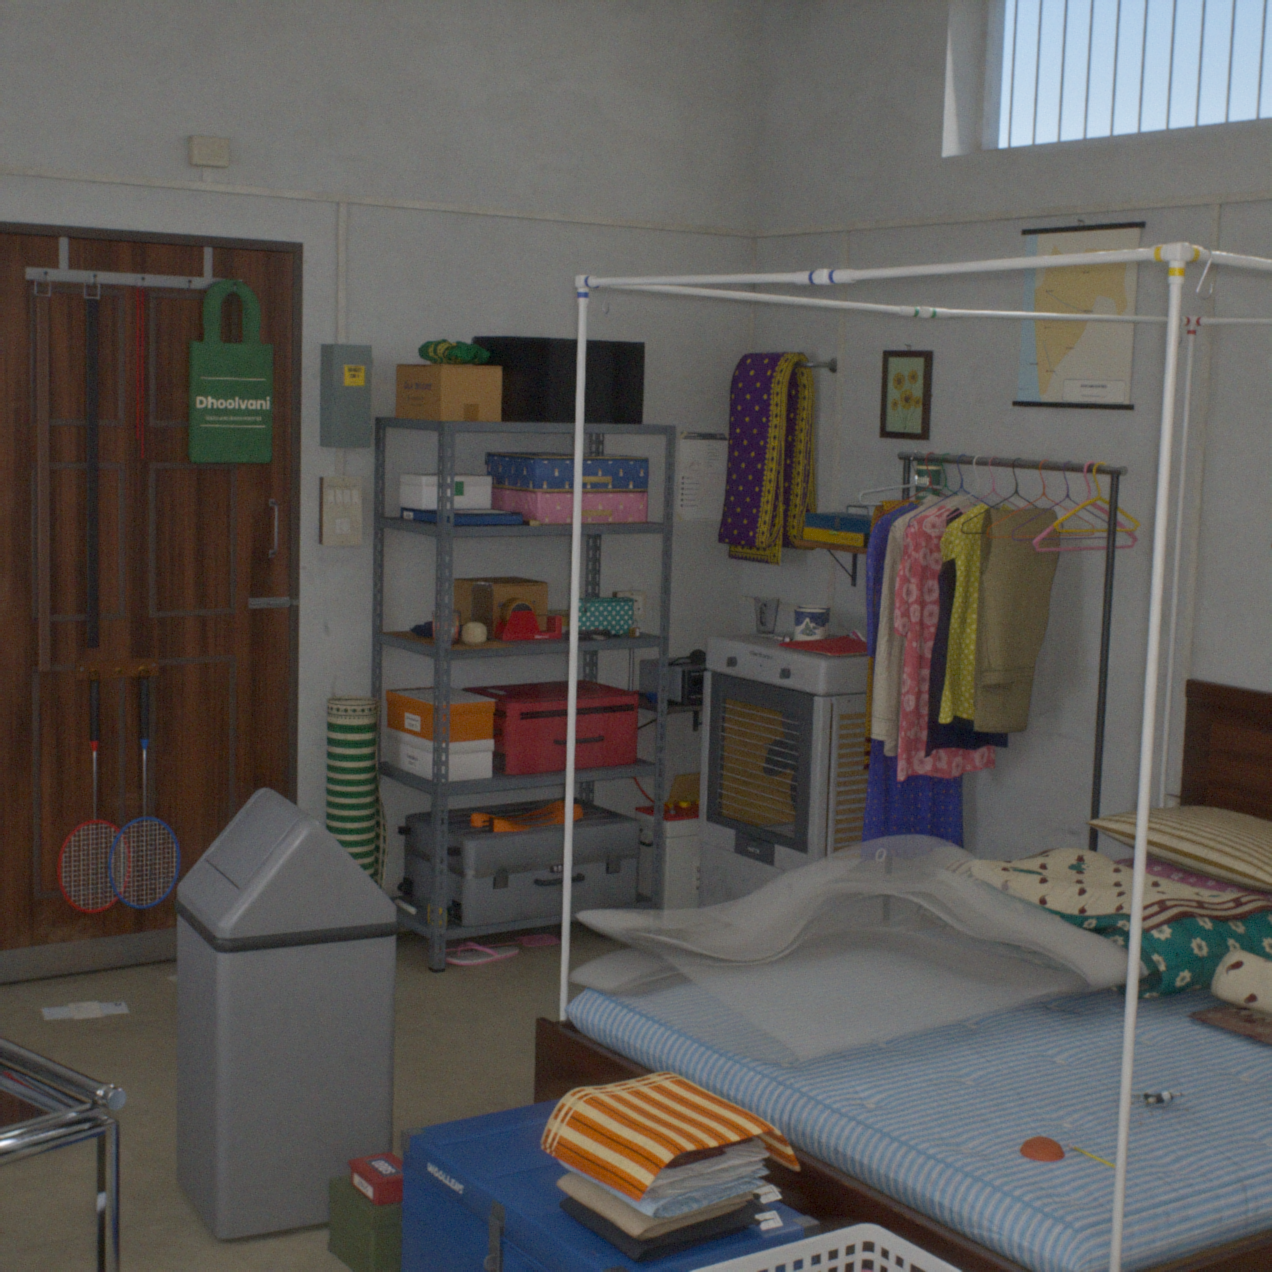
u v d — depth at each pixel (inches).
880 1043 151.13
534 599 238.67
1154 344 207.66
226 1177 153.84
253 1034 153.36
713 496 263.82
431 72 233.55
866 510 246.57
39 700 216.02
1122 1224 115.09
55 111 209.60
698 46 254.21
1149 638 111.06
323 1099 156.64
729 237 260.43
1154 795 210.25
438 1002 216.86
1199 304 202.58
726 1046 148.31
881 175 241.66
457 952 236.08
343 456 232.43
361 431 230.04
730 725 245.94
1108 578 201.13
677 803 255.42
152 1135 176.58
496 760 233.27
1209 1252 125.45
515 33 239.19
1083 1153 129.16
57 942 220.33
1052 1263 118.18
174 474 221.62
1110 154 211.51
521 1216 130.08
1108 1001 162.51
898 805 224.92
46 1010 210.02
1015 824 227.47
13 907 217.08
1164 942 160.77
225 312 222.75
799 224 255.01
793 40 254.43
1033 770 224.75
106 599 218.91
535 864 233.45
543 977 227.17
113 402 216.77
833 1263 123.53
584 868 237.52
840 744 227.47
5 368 209.83
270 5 221.52
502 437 244.70
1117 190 210.92
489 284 241.19
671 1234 124.52
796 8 253.67
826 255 250.84
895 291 240.46
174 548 222.62
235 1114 153.49
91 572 216.69
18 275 209.46
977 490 216.54
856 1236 124.41
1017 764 226.80
